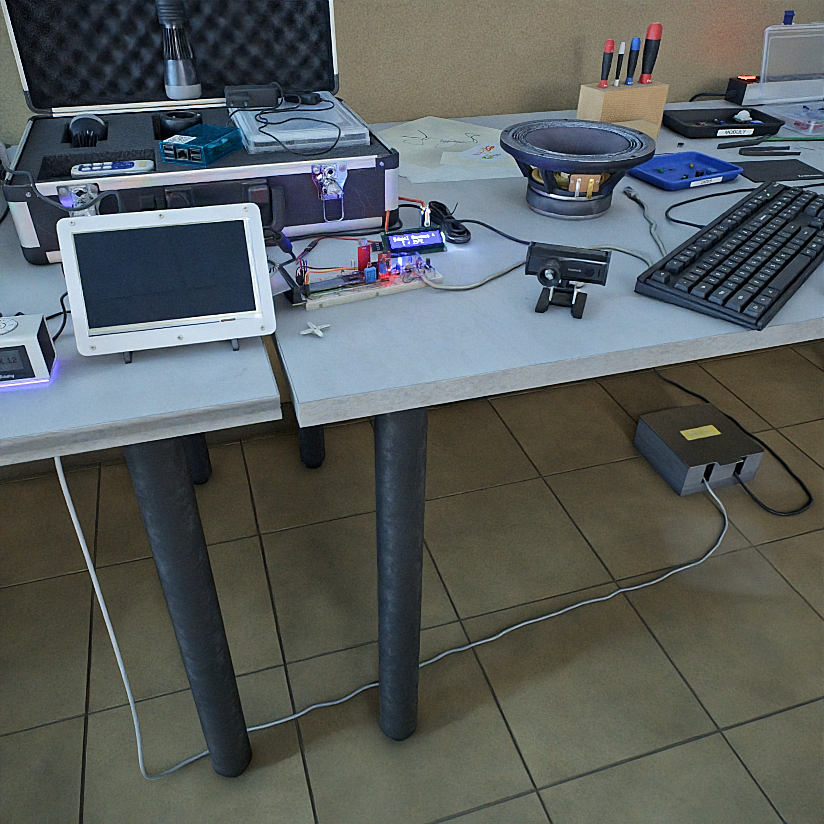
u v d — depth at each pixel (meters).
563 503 1.606
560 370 0.694
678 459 1.609
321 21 1.129
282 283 0.760
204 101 1.099
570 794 1.085
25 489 1.626
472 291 0.807
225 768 1.065
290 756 1.129
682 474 1.604
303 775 1.105
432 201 0.983
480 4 1.385
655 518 1.570
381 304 0.779
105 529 1.527
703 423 1.706
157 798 1.075
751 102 1.533
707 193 1.082
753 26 1.578
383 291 0.793
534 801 1.077
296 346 0.705
